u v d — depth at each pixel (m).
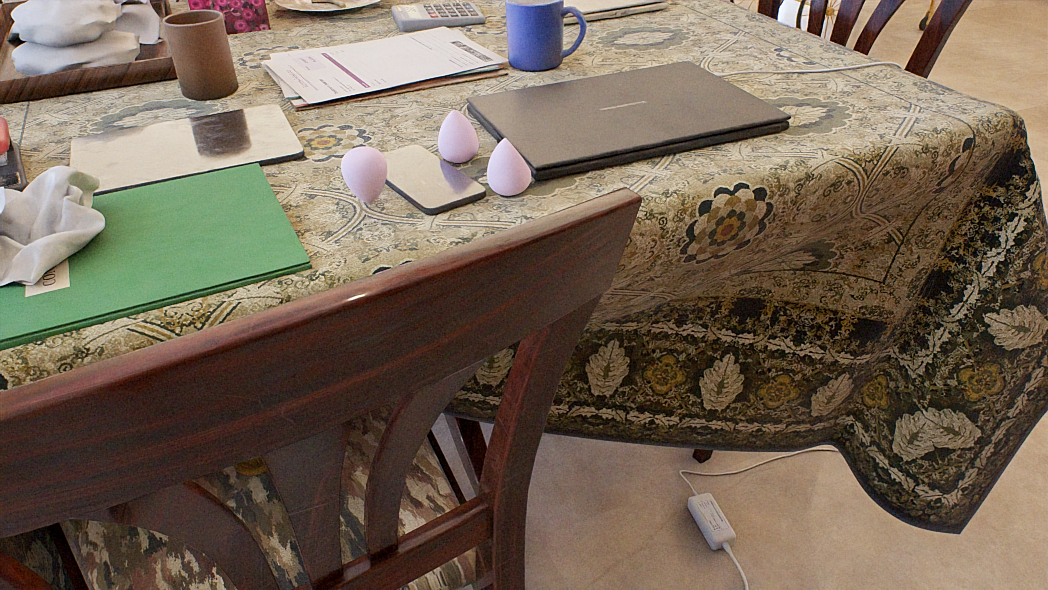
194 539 0.542
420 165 0.889
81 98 1.118
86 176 0.786
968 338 1.114
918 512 1.263
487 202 0.832
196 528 0.533
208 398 0.417
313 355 0.435
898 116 0.989
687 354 1.211
